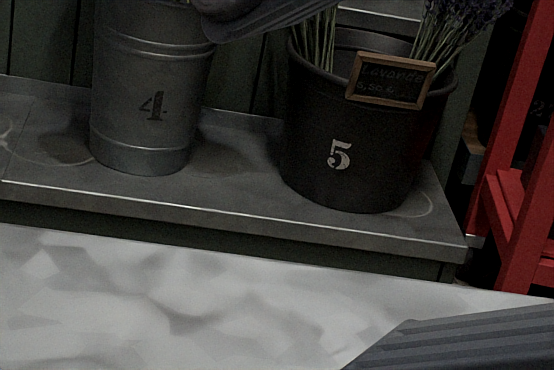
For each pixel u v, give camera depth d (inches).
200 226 53.93
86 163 55.45
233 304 8.66
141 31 51.21
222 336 8.21
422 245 55.35
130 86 52.77
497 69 73.39
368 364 4.22
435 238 55.73
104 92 53.79
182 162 56.68
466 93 67.95
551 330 3.86
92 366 7.56
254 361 8.00
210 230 54.60
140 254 9.09
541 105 71.36
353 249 55.73
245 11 4.01
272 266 9.35
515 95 64.15
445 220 58.00
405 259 56.24
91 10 59.87
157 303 8.45
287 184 57.89
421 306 9.25
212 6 4.06
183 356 7.88
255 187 56.93
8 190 52.21
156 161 55.15
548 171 54.10
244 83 62.56
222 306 8.60
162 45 51.53
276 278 9.18
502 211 61.79
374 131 53.65
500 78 72.97
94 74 54.45
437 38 61.59
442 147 69.65
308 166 55.95
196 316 8.39
